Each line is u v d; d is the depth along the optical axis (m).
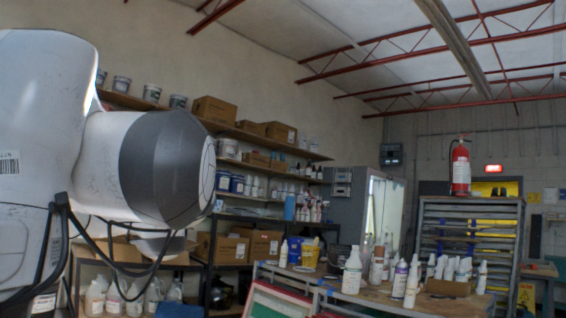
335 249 1.966
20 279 0.132
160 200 0.212
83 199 0.219
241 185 3.413
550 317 1.997
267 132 3.908
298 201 4.277
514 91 4.199
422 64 4.068
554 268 2.124
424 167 5.614
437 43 3.504
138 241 0.564
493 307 1.426
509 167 4.446
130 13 2.863
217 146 3.416
